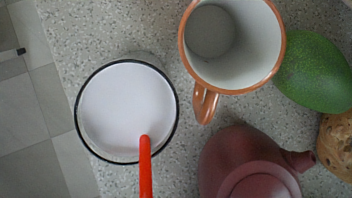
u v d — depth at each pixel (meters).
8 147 1.116
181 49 0.188
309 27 0.295
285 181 0.222
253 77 0.202
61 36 0.276
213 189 0.223
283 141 0.286
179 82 0.282
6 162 1.112
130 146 0.185
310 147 0.288
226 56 0.270
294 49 0.233
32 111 1.131
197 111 0.219
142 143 0.179
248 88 0.191
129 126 0.186
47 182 1.118
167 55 0.283
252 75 0.206
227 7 0.268
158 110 0.188
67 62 0.275
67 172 1.126
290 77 0.230
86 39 0.278
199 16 0.282
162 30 0.284
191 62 0.208
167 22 0.285
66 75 0.275
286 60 0.233
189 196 0.276
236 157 0.227
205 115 0.200
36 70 1.141
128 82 0.187
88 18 0.279
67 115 1.139
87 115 0.184
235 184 0.218
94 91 0.185
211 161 0.239
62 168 1.125
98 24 0.280
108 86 0.186
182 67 0.283
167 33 0.284
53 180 1.120
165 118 0.188
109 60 0.278
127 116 0.186
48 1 0.278
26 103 1.131
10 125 1.121
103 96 0.186
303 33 0.246
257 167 0.221
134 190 0.273
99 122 0.184
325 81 0.223
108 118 0.185
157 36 0.283
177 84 0.282
